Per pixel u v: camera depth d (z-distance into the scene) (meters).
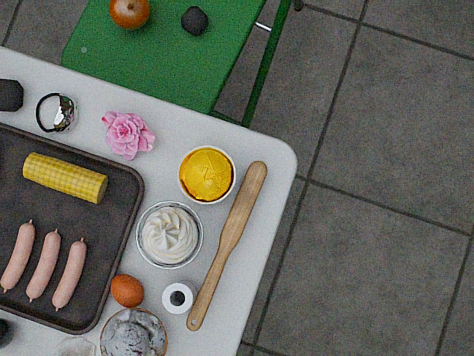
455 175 1.739
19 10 1.813
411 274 1.713
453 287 1.708
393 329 1.699
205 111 1.313
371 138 1.754
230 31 1.330
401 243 1.723
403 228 1.727
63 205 1.023
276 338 1.703
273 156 1.028
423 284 1.710
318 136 1.758
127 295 0.965
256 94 1.498
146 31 1.334
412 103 1.763
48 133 1.039
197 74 1.322
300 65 1.780
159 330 0.939
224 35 1.329
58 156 1.032
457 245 1.719
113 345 0.900
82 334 0.985
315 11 1.796
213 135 1.033
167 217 0.910
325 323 1.704
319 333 1.702
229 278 1.009
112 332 0.906
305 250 1.726
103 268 1.011
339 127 1.759
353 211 1.734
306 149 1.755
